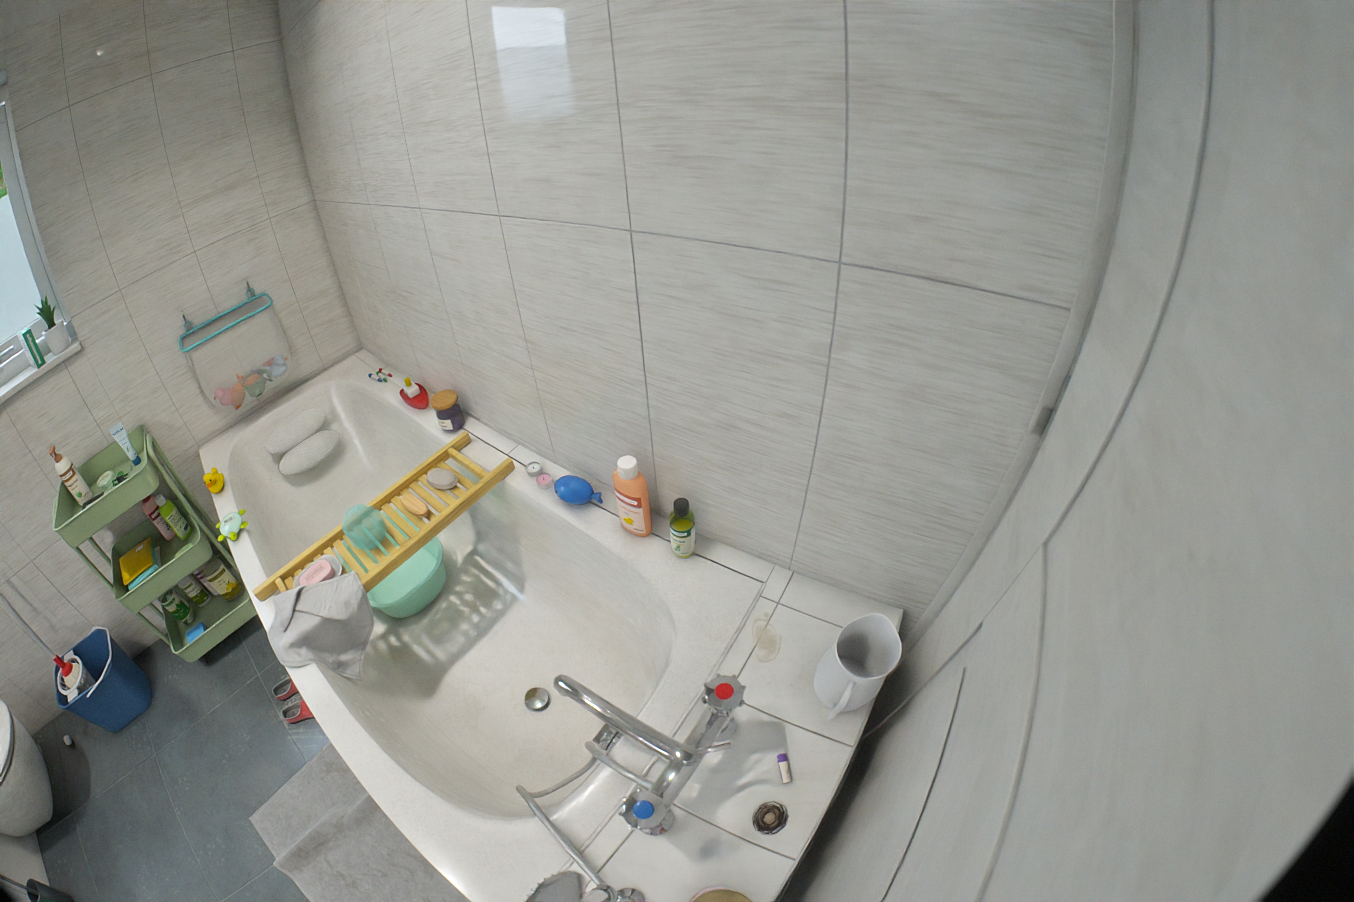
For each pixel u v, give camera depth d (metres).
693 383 0.738
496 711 0.884
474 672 0.980
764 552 0.818
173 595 0.949
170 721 0.672
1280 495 0.058
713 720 0.466
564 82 0.633
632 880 0.337
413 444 1.390
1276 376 0.078
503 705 0.900
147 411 1.006
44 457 0.651
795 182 0.511
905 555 0.626
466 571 1.278
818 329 0.572
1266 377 0.085
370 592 1.180
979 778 0.198
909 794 0.301
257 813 0.533
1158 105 0.202
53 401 0.697
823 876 0.328
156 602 0.961
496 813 0.452
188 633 0.919
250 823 0.497
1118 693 0.114
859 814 0.395
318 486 1.402
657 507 0.952
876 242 0.483
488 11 0.651
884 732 0.561
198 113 1.017
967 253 0.424
